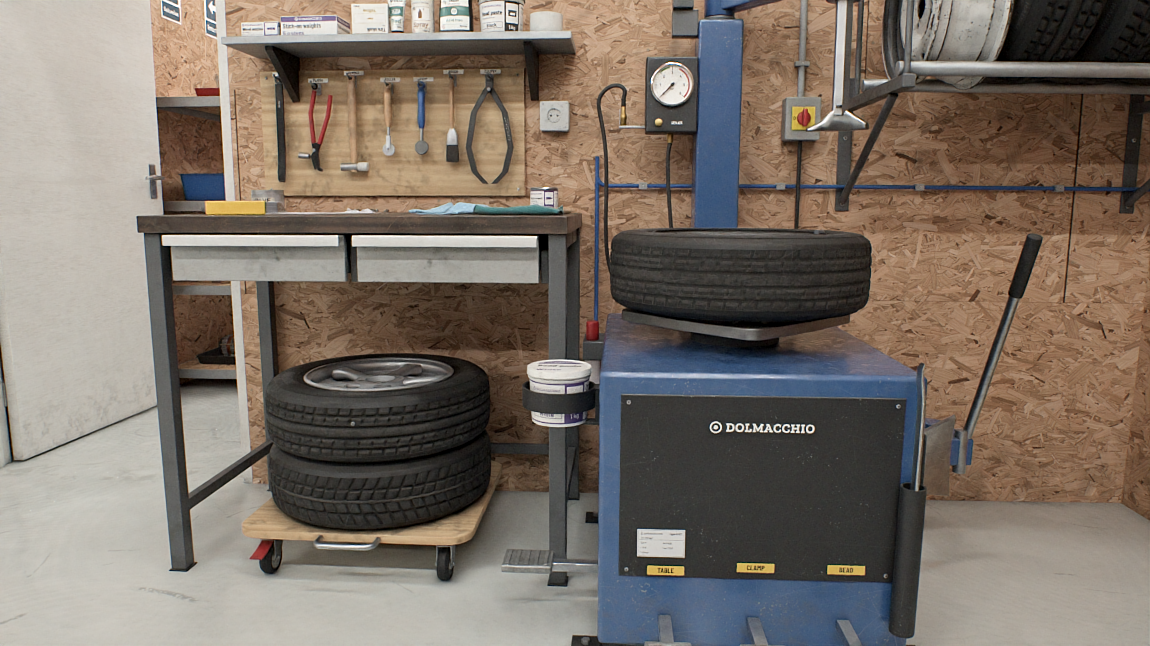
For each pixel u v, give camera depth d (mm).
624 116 2102
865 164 2230
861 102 2016
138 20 3236
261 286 2332
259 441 2472
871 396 1391
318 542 1779
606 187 2139
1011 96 2177
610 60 2230
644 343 1705
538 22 2066
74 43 2870
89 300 2987
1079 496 2338
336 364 2154
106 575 1861
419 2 2086
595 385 1566
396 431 1786
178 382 1852
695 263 1482
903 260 2264
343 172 2309
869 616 1454
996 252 2244
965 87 1879
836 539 1431
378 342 2398
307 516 1830
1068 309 2256
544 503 2344
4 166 2564
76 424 2925
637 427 1422
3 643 1560
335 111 2283
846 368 1449
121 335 3178
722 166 2095
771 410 1402
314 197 2342
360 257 1750
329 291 2383
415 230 1713
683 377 1408
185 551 1886
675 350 1625
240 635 1609
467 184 2292
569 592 1804
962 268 2257
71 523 2163
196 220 1740
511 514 2260
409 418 1795
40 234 2730
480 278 1741
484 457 2013
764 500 1428
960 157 2210
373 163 2300
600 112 2112
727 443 1416
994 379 2300
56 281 2812
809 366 1467
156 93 3608
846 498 1418
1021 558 1969
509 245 1692
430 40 2043
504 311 2359
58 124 2803
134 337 3261
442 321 2376
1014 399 2305
